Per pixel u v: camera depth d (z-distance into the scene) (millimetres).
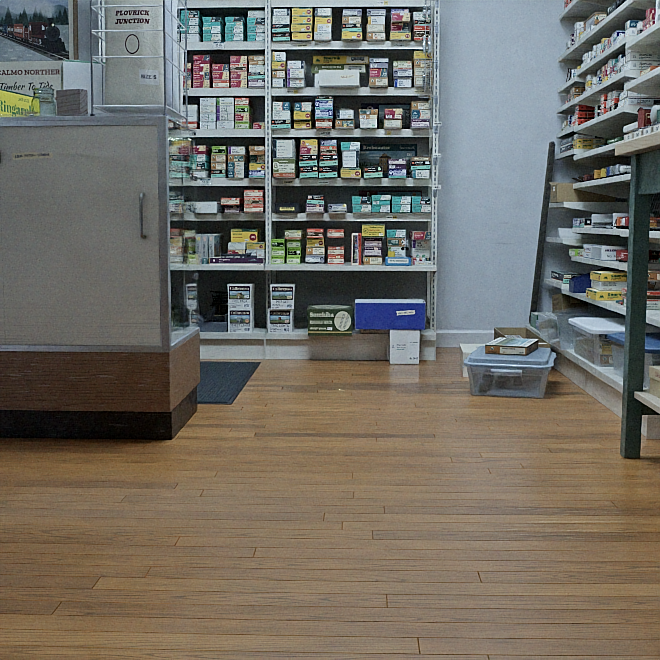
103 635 1456
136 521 2019
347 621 1514
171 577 1700
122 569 1737
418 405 3318
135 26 2741
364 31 4716
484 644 1430
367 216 4550
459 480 2351
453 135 4762
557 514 2074
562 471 2435
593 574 1716
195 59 4496
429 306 4831
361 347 4408
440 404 3337
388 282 4858
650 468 2463
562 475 2397
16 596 1605
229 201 4496
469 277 4841
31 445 2701
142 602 1586
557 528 1978
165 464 2498
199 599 1600
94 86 3028
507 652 1402
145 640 1440
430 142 4736
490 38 4700
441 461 2539
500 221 4804
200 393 3507
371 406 3299
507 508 2119
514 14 4683
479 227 4810
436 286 4852
